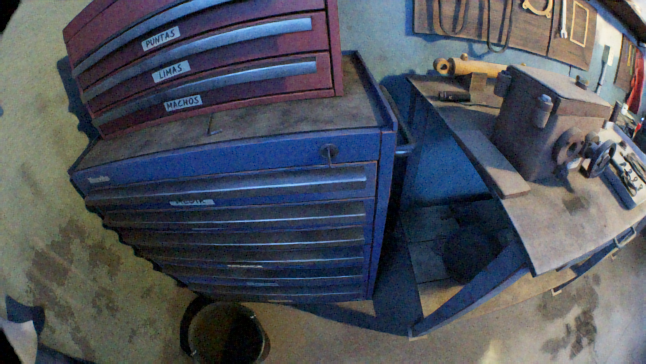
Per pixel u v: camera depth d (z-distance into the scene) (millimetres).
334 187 332
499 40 563
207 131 329
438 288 788
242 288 709
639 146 360
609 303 601
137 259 626
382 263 1118
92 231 442
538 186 302
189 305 865
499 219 983
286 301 844
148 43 267
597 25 387
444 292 772
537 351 619
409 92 746
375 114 332
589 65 540
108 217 399
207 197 337
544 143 255
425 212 1060
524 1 433
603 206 248
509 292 717
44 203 262
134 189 342
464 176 1056
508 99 303
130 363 380
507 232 924
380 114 332
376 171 355
